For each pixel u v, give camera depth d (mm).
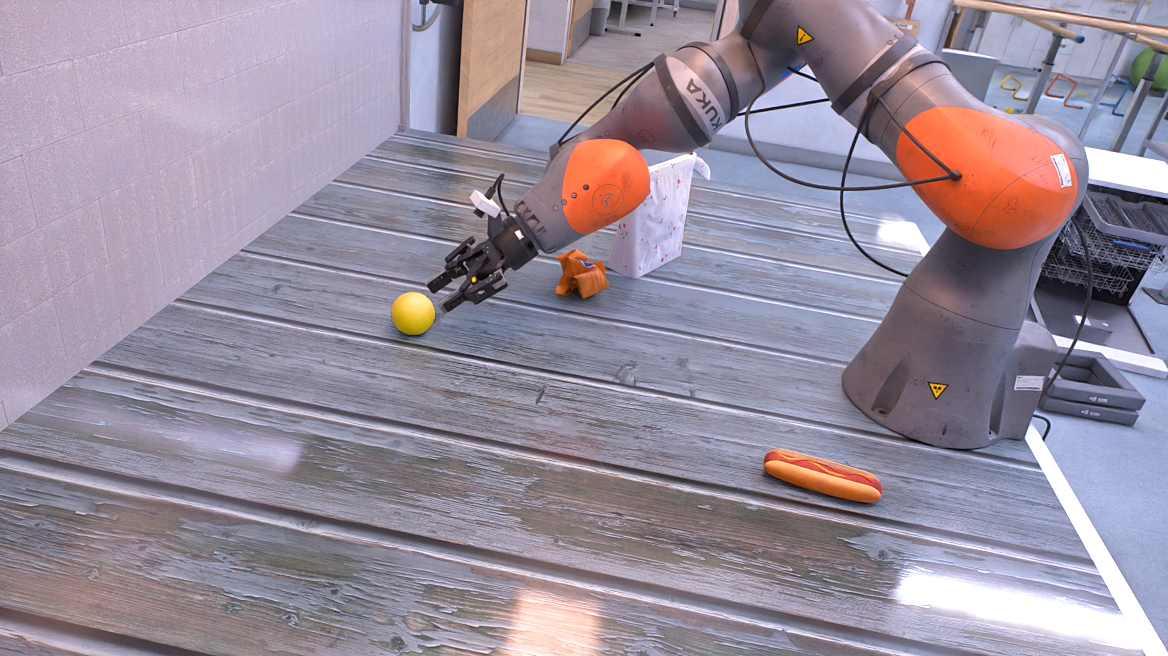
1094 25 4068
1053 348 1132
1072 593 922
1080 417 2634
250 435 979
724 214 1853
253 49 1317
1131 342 3095
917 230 1934
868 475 1021
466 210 1679
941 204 1024
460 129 3774
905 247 1816
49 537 807
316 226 1519
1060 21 4088
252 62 1322
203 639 729
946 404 1128
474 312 1311
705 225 1778
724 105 1183
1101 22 4056
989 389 1129
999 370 1126
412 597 799
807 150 4710
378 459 970
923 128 1039
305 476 929
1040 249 1093
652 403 1148
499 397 1113
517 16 4391
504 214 1687
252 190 1400
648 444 1064
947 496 1048
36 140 902
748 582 873
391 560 837
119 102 1025
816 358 1322
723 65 1167
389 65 1937
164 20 1082
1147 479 2374
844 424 1163
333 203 1623
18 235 902
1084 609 902
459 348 1210
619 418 1106
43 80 896
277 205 1502
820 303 1505
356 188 1708
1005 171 961
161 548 813
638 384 1186
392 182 1764
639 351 1269
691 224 1772
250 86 1330
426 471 963
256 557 818
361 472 947
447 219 1626
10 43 843
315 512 882
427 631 767
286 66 1437
